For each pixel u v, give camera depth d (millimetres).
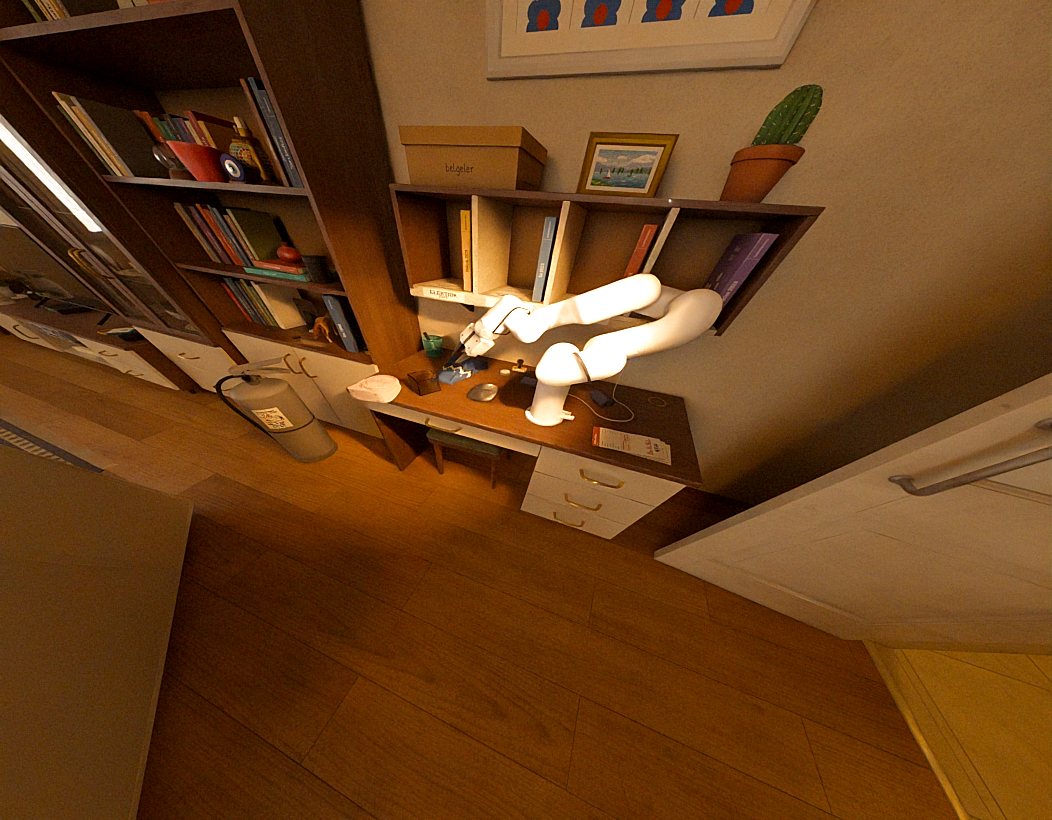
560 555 1131
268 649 825
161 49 615
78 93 762
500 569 1067
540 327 640
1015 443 395
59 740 543
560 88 594
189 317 1182
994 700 851
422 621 911
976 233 551
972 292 610
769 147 458
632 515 929
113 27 549
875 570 676
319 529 1148
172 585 894
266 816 599
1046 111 442
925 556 589
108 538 820
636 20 500
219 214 928
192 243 1063
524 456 1608
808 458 1065
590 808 637
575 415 877
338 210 722
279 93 538
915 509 525
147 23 526
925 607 690
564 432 798
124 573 801
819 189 576
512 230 825
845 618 860
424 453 1568
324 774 649
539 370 605
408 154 611
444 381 978
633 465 703
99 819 529
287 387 1147
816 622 947
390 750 685
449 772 665
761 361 863
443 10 571
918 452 456
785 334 788
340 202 718
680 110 562
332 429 1682
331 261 1116
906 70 455
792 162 475
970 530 508
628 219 714
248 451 1481
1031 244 538
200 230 1019
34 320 1707
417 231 774
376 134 734
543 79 593
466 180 612
